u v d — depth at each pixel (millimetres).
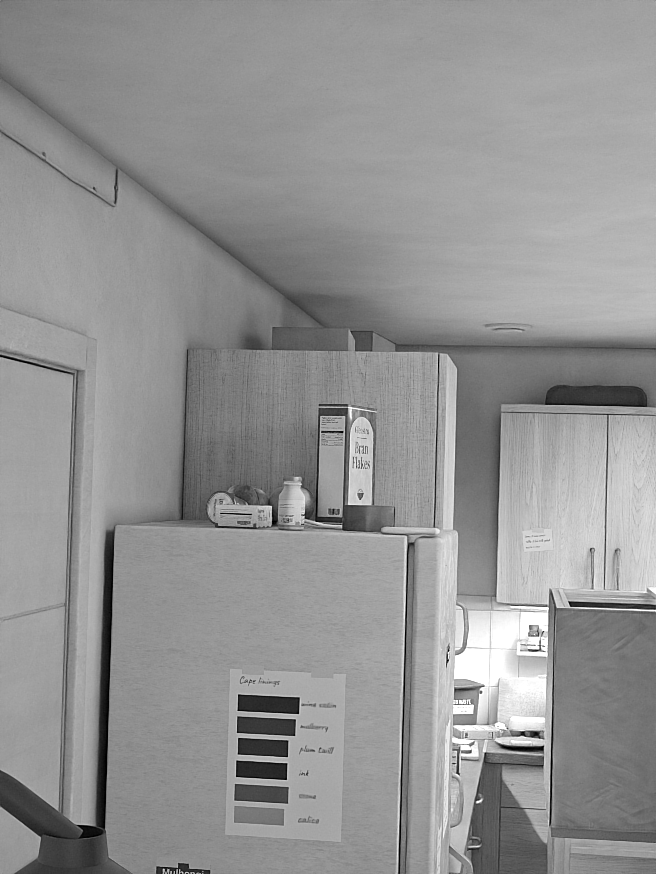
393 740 2626
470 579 5930
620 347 5851
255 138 2481
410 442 3242
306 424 3276
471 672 5908
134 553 2706
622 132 2364
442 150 2529
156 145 2553
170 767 2680
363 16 1818
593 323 5049
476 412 5954
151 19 1853
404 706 2638
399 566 2637
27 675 2326
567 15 1790
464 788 4626
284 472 3278
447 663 2866
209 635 2680
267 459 3285
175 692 2685
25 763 2325
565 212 3058
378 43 1928
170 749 2682
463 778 4786
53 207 2391
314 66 2043
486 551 5926
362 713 2636
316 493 3027
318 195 2955
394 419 3249
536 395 5923
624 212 3038
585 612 4219
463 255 3662
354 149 2541
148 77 2122
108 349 2716
